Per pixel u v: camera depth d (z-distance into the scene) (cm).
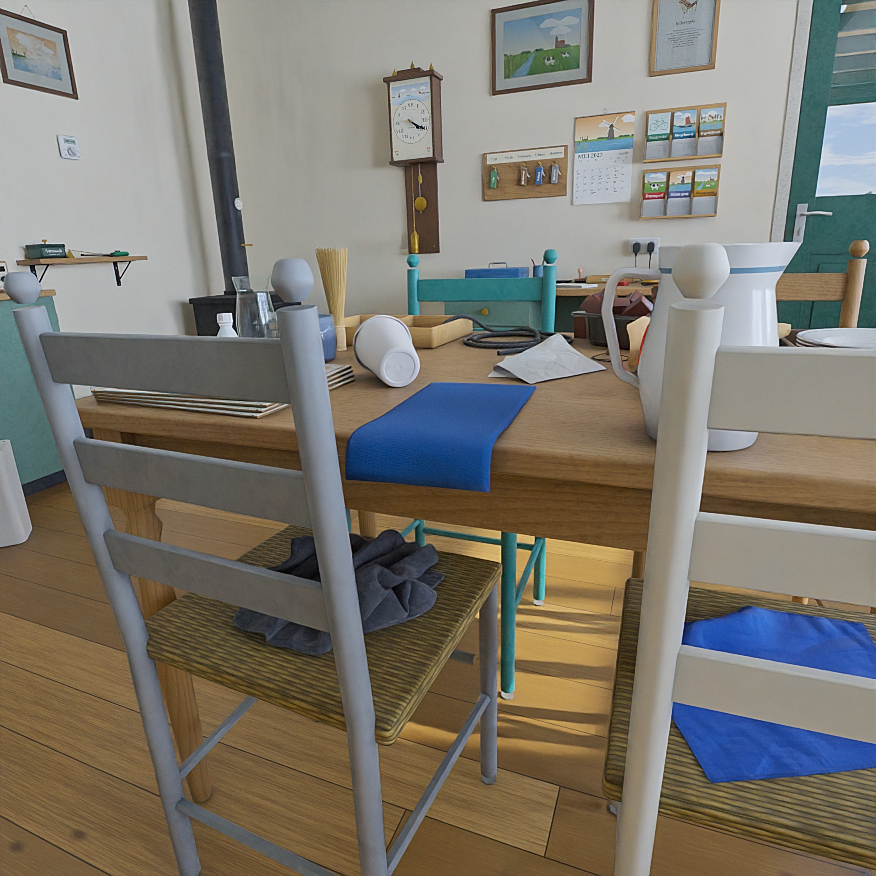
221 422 66.5
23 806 101.9
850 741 55.6
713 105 268.3
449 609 79.9
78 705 125.9
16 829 97.6
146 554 65.5
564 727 115.7
